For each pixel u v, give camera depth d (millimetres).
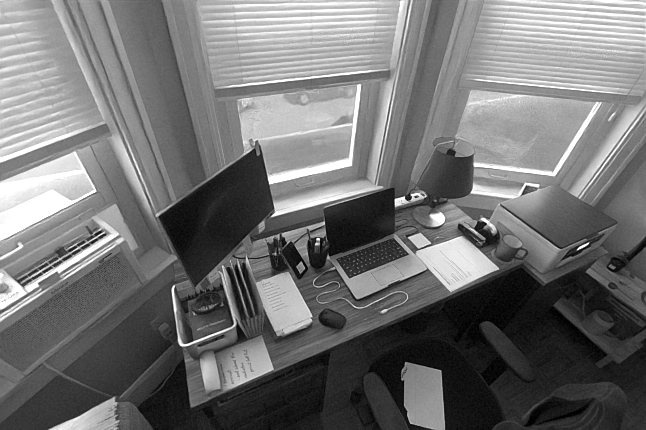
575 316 1841
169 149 1164
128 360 1376
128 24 889
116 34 849
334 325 1056
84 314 1051
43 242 991
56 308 956
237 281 1094
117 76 900
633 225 1644
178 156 1211
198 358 982
